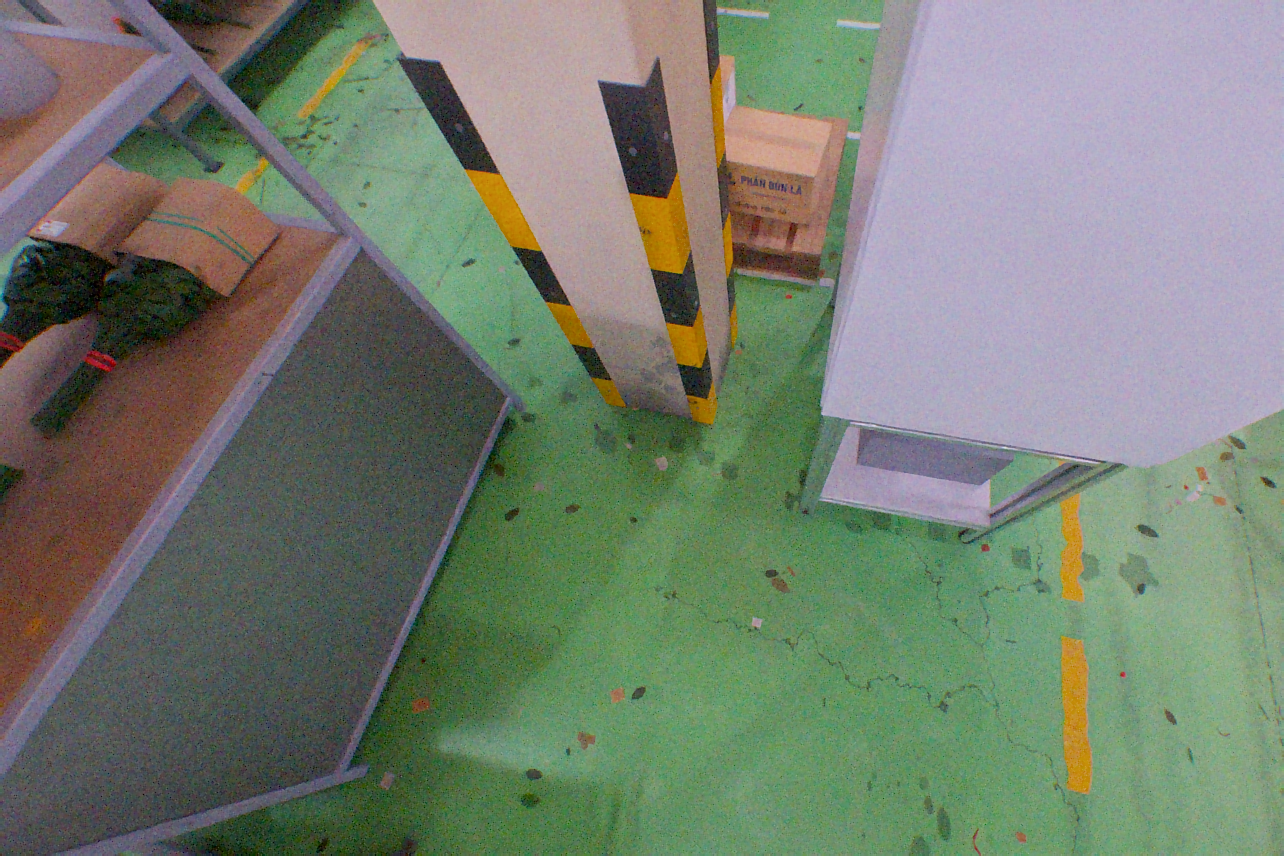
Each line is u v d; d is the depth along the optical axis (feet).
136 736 2.792
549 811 4.390
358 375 3.727
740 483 5.543
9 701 2.332
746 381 6.055
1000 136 1.349
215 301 3.244
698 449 5.717
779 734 4.578
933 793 4.372
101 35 2.452
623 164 2.772
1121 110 1.236
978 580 5.070
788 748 4.533
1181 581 5.017
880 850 4.223
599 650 4.900
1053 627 4.878
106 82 2.300
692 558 5.230
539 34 2.246
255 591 3.285
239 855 4.322
